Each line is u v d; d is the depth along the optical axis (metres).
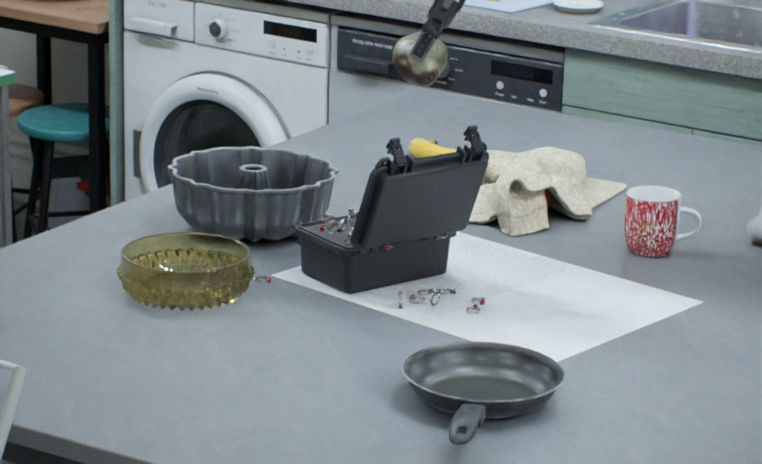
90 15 5.119
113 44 5.030
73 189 5.666
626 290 3.095
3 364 2.194
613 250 3.279
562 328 2.931
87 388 2.669
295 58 4.755
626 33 4.268
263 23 4.783
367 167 3.694
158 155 5.020
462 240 3.304
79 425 2.554
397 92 4.623
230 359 2.781
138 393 2.658
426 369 2.715
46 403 2.618
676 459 2.507
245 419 2.587
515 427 2.587
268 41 4.787
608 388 2.720
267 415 2.601
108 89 5.898
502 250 3.261
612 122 4.048
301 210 3.240
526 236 3.335
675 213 3.235
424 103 4.150
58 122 5.282
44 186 5.267
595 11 4.460
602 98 4.318
